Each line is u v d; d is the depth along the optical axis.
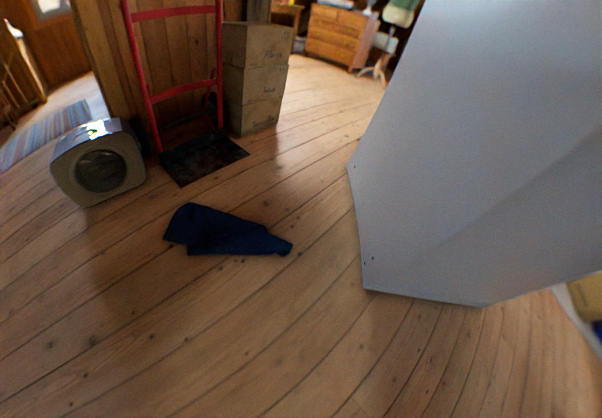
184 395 0.437
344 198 0.782
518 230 0.181
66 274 0.600
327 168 0.878
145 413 0.405
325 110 1.234
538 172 0.104
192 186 0.801
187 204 0.747
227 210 0.739
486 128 0.182
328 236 0.685
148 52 0.647
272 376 0.464
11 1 0.882
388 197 0.524
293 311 0.555
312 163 0.892
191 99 0.970
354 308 0.551
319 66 2.050
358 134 1.083
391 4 1.060
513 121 0.130
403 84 0.421
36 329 0.492
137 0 0.448
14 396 0.364
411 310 0.532
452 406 0.336
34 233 0.688
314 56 2.464
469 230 0.241
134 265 0.626
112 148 0.607
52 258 0.630
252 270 0.623
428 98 0.325
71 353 0.469
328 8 1.558
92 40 0.473
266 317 0.549
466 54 0.184
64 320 0.519
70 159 0.550
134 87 0.740
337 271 0.617
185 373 0.468
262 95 0.848
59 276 0.595
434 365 0.422
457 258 0.315
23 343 0.460
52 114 1.367
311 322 0.537
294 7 1.679
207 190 0.789
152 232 0.691
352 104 1.366
